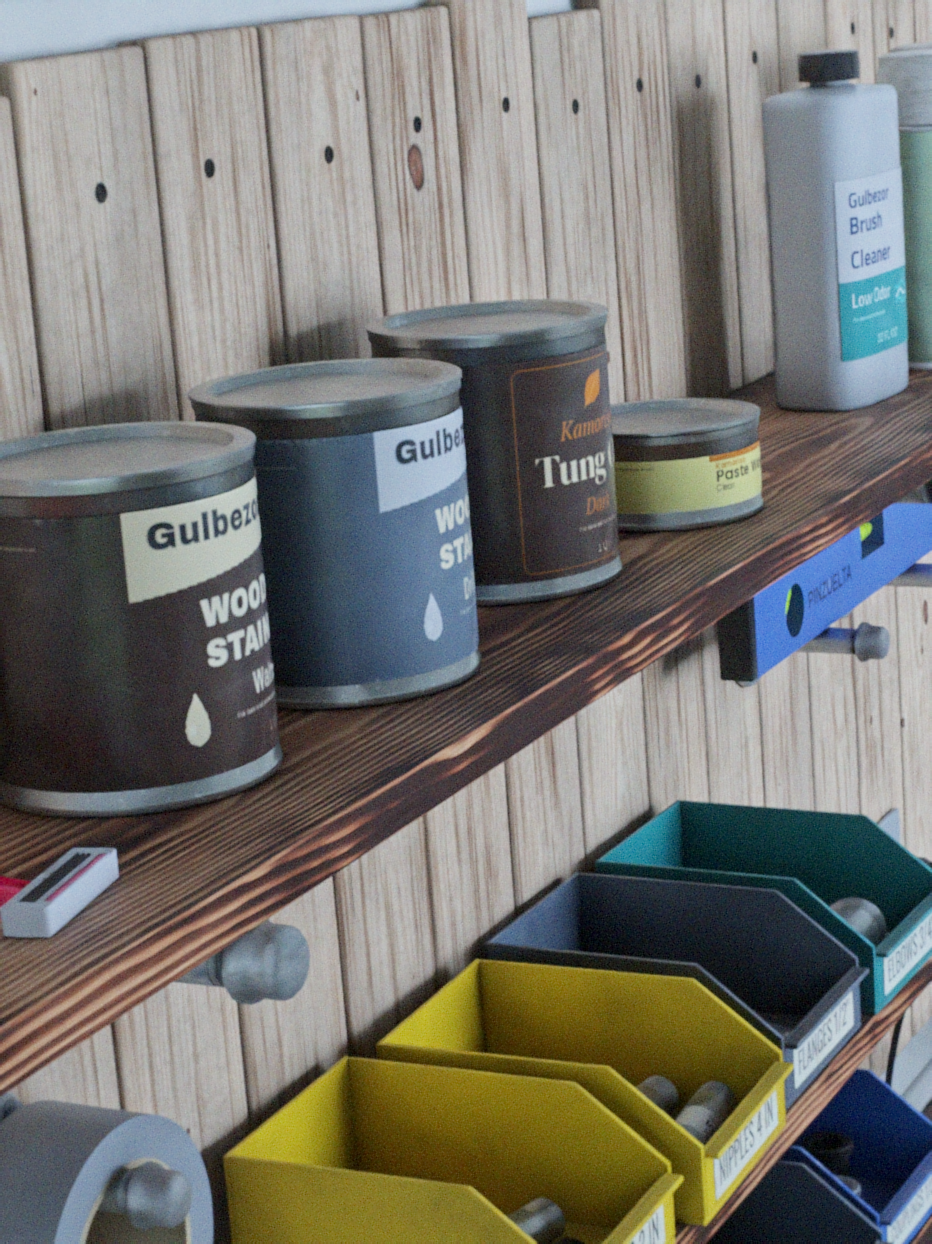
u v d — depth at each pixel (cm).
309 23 132.1
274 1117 130.5
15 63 112.2
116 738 101.6
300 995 135.2
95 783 102.0
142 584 100.5
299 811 101.6
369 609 113.4
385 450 112.3
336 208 135.0
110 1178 108.6
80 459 104.7
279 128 130.0
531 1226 129.8
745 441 143.0
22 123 112.5
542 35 154.3
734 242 180.7
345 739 110.1
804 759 196.2
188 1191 108.9
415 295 142.5
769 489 150.5
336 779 105.0
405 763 106.4
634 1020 145.3
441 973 148.3
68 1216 106.1
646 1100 132.9
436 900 147.4
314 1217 125.5
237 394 117.2
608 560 131.8
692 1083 144.8
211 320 125.6
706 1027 143.7
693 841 172.4
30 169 113.1
